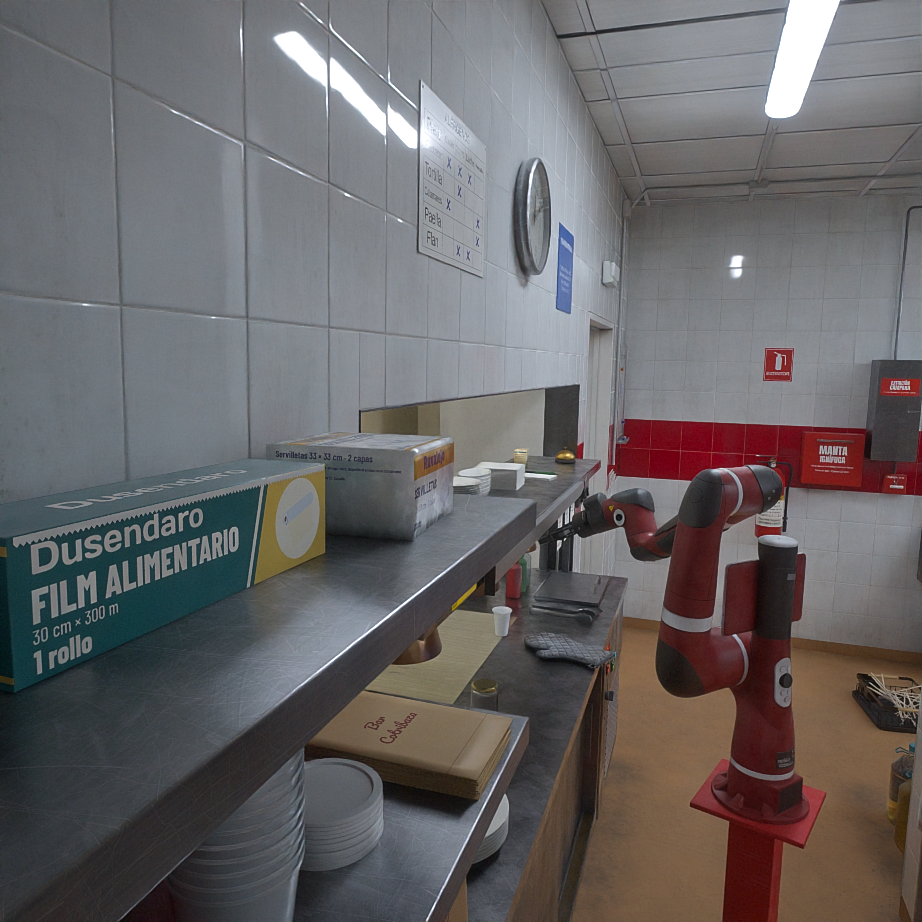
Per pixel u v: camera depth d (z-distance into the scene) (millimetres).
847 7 2163
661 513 5054
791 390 4714
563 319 2793
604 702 2712
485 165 1719
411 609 586
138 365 704
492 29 1725
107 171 655
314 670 446
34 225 588
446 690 2097
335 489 787
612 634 2855
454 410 4692
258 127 867
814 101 2924
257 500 609
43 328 601
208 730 371
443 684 2136
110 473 679
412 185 1319
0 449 570
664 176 4113
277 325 930
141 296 703
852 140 3410
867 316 4535
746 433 4827
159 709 393
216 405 822
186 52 743
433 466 838
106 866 287
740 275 4734
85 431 648
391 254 1250
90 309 646
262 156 878
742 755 1651
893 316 4491
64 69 606
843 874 2695
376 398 1225
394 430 5130
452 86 1488
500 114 1827
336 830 735
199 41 760
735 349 4792
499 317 1926
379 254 1204
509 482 2410
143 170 696
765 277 4689
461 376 1651
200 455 800
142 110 691
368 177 1150
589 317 3410
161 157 718
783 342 4698
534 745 1808
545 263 2232
